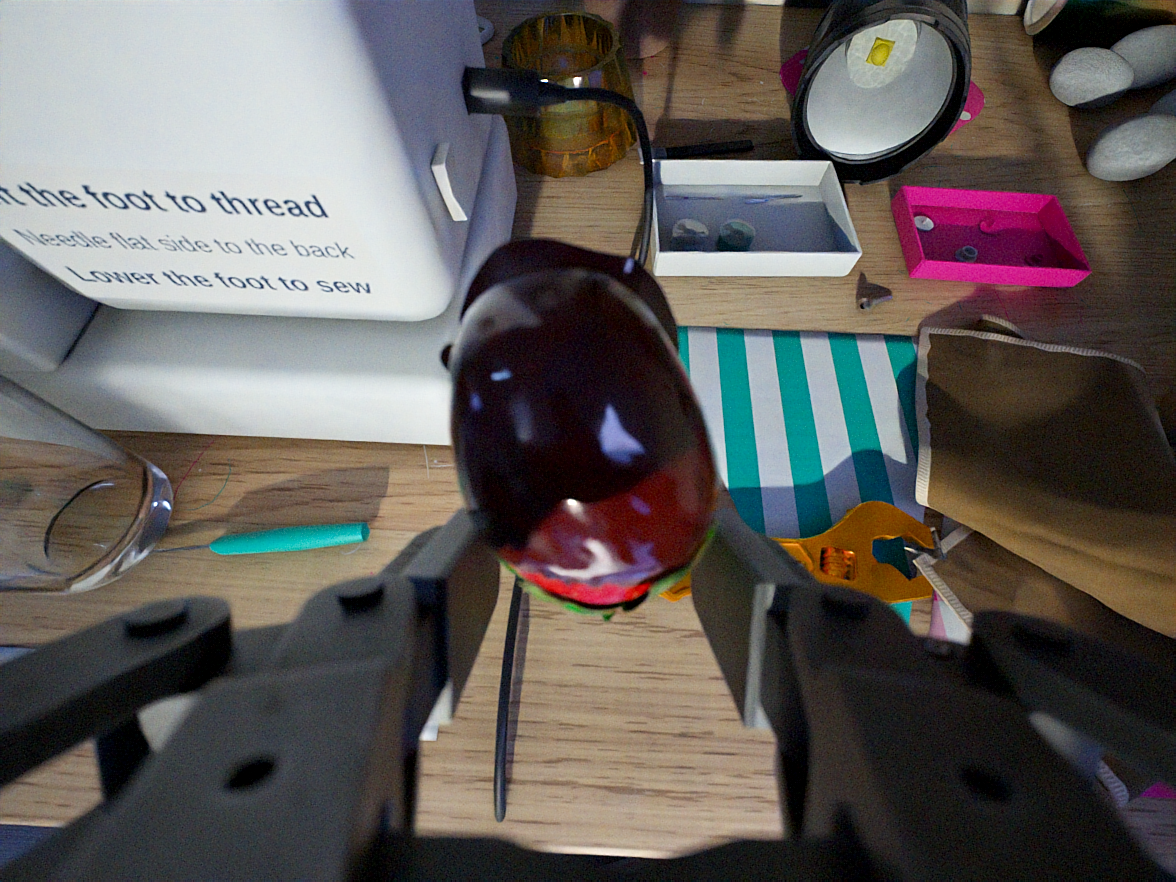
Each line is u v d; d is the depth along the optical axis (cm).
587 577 6.9
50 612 18.9
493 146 22.7
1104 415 20.6
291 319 18.0
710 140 31.9
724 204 29.0
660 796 16.6
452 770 16.9
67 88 10.0
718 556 8.2
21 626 18.7
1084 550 17.4
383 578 6.0
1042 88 34.9
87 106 10.3
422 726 5.9
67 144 11.2
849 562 19.4
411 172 12.9
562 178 30.1
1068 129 32.9
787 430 22.7
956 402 22.3
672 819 16.4
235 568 19.7
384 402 17.5
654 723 17.6
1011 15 39.3
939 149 31.8
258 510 20.8
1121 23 34.6
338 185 11.9
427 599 6.3
